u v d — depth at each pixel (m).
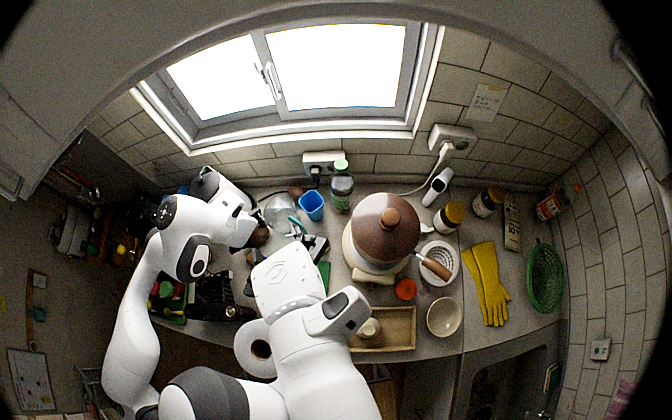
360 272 0.529
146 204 0.501
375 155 0.568
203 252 0.371
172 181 0.729
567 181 0.398
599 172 0.214
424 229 0.580
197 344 1.354
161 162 0.599
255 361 0.339
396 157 0.566
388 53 0.324
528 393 0.346
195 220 0.349
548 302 0.388
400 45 0.300
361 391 0.147
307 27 0.279
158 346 0.287
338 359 0.175
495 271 0.508
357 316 0.214
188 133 0.540
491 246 0.539
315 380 0.153
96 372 0.803
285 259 0.294
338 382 0.149
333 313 0.200
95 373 0.786
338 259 0.622
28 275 0.391
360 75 0.389
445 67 0.274
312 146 0.551
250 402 0.128
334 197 0.573
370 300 0.565
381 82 0.399
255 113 0.545
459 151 0.444
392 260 0.404
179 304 0.630
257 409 0.127
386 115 0.486
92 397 0.508
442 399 0.520
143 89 0.332
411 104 0.409
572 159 0.332
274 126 0.530
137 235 0.521
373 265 0.531
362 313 0.219
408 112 0.438
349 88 0.428
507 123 0.345
